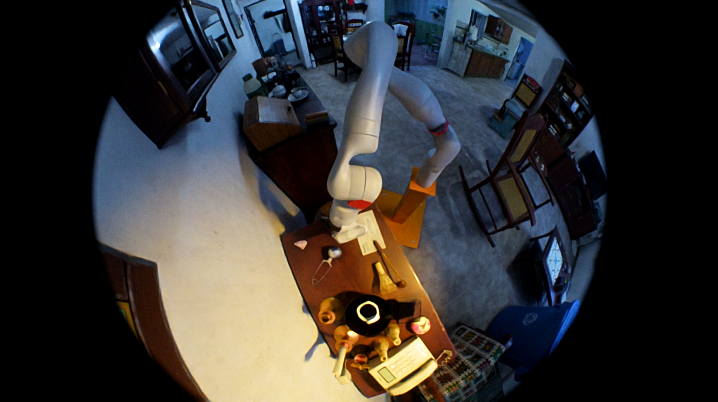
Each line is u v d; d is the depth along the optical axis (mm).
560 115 696
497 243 1128
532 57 674
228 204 368
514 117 1319
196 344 79
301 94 863
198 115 221
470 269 1079
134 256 60
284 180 903
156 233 115
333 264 557
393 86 327
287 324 330
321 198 1304
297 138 688
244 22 1517
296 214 1113
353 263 553
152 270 73
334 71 2733
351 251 573
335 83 2456
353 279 528
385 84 246
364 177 283
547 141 1113
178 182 198
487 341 435
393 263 541
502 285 932
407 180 1511
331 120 722
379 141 1750
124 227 55
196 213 231
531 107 1281
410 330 419
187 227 192
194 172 258
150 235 102
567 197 875
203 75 193
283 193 1018
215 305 168
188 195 221
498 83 2726
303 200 1198
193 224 212
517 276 920
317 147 811
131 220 71
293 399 120
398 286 501
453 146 449
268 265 433
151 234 105
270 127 589
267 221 588
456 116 1916
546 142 1140
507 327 559
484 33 1758
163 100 104
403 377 281
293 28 2144
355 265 550
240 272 291
